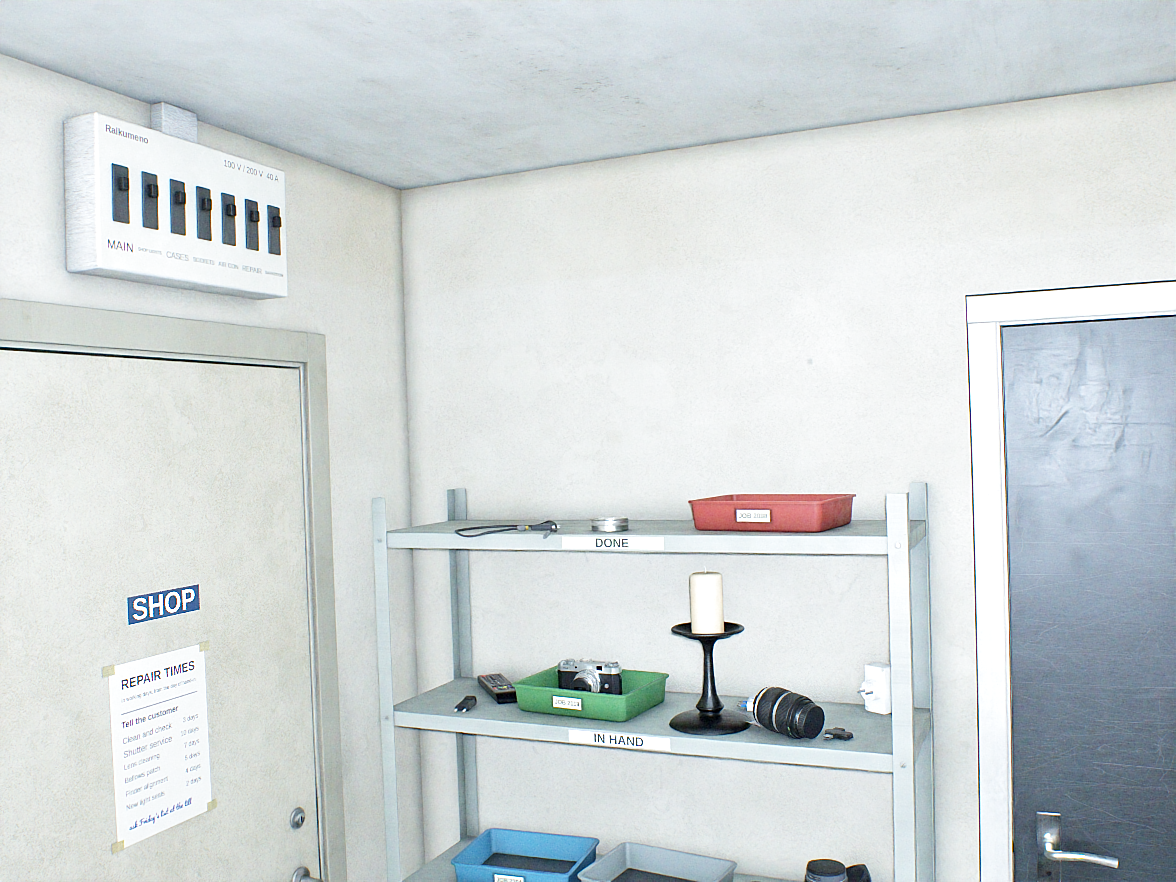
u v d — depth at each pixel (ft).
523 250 7.630
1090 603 6.191
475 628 7.850
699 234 7.088
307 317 6.994
